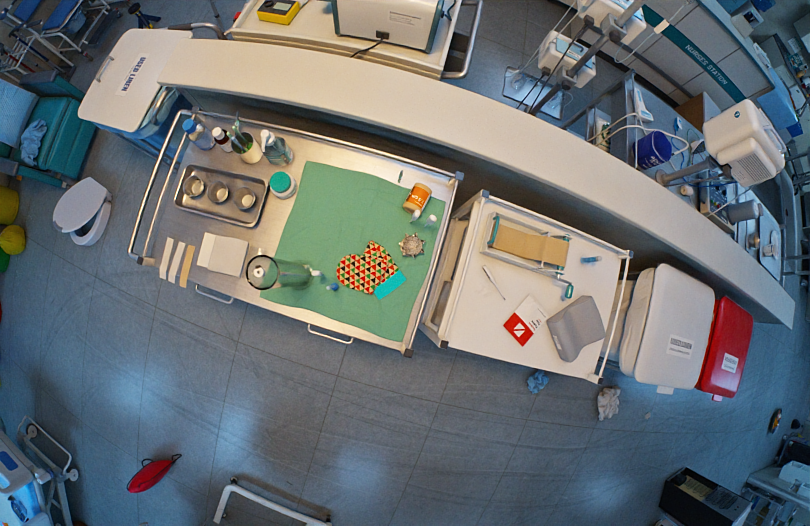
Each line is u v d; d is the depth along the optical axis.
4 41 1.054
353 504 1.664
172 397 1.689
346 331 0.842
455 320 0.907
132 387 1.686
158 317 1.718
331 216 0.858
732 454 1.673
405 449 1.693
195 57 0.784
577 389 1.723
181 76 0.779
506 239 0.898
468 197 1.221
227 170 0.829
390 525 1.656
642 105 0.919
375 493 1.672
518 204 1.104
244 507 1.648
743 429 1.692
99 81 0.891
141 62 0.902
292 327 1.728
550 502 1.670
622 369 0.959
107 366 1.690
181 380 1.698
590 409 1.715
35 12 1.212
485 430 1.704
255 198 0.859
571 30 1.871
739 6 1.191
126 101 0.891
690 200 0.924
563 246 0.832
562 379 1.726
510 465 1.689
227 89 0.779
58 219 1.470
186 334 1.716
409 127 0.774
